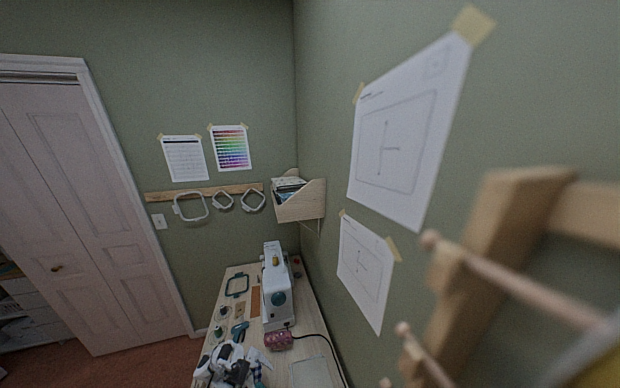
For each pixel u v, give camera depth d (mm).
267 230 1148
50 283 971
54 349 1291
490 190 114
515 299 153
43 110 722
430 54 202
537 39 126
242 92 840
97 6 638
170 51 728
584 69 109
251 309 834
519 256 136
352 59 359
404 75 239
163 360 1187
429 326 172
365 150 348
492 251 123
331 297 672
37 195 817
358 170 382
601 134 106
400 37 240
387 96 275
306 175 857
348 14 356
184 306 1194
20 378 1125
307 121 737
